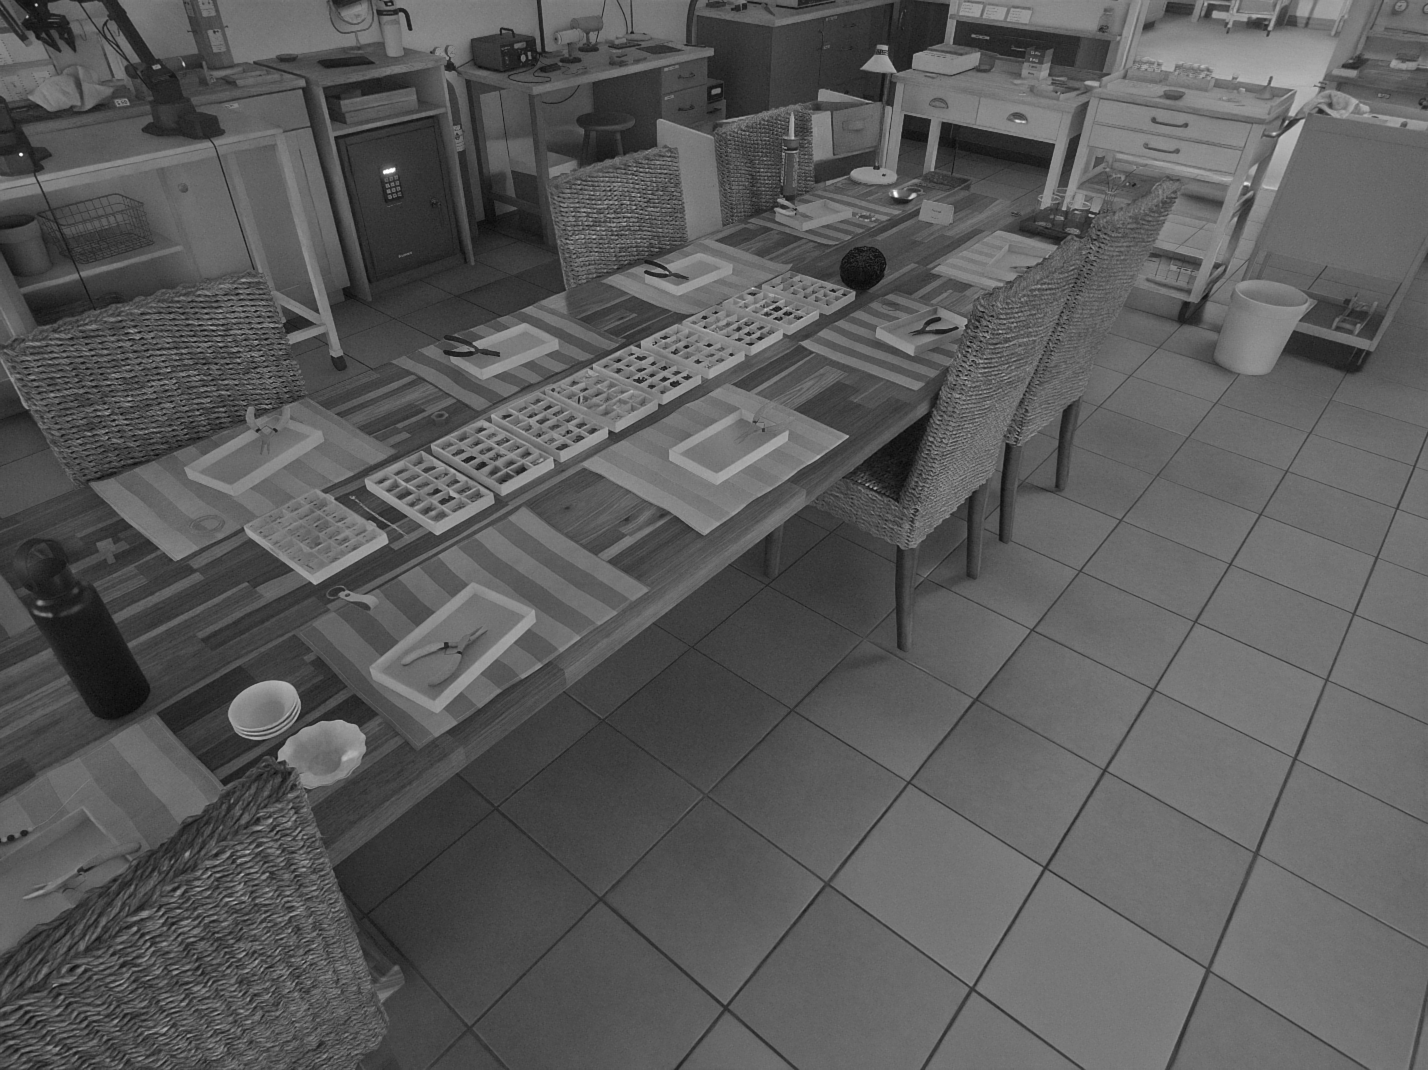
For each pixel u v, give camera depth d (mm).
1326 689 2285
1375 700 2260
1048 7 4112
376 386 1930
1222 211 3642
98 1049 782
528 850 1898
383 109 3808
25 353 1526
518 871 1859
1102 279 2223
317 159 3650
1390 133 3202
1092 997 1672
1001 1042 1608
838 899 1819
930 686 2276
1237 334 3558
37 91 2973
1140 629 2449
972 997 1670
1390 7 4744
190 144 2817
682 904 1807
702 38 5494
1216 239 3704
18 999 682
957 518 2835
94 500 1595
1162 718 2203
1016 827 1956
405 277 4199
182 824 804
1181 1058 1591
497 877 1848
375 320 3908
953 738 2146
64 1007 726
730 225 2741
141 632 1338
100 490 1609
